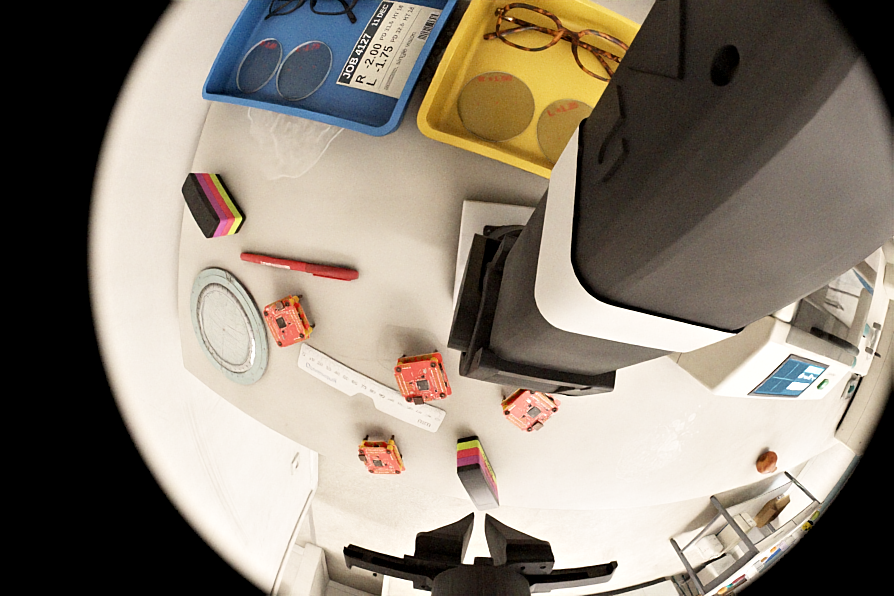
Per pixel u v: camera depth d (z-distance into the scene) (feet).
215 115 0.803
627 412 1.089
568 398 1.054
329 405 0.988
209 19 0.591
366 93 0.857
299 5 0.722
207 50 0.700
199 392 1.197
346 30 0.814
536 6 0.837
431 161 0.917
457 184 0.932
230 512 1.220
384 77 0.852
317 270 0.897
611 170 0.173
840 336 0.856
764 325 0.641
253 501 1.735
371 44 0.830
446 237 0.949
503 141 0.914
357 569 4.767
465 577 0.350
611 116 0.187
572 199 0.227
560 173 0.279
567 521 4.778
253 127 0.837
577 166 0.246
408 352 0.984
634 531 5.115
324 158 0.884
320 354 0.955
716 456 1.213
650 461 1.150
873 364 1.325
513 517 4.629
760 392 0.755
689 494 1.245
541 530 4.765
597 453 1.107
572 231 0.222
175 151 0.782
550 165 0.934
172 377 0.923
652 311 0.204
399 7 0.817
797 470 6.195
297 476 3.209
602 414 1.079
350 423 1.003
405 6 0.819
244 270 0.899
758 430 1.236
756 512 5.045
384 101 0.867
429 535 0.464
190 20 0.478
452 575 0.360
